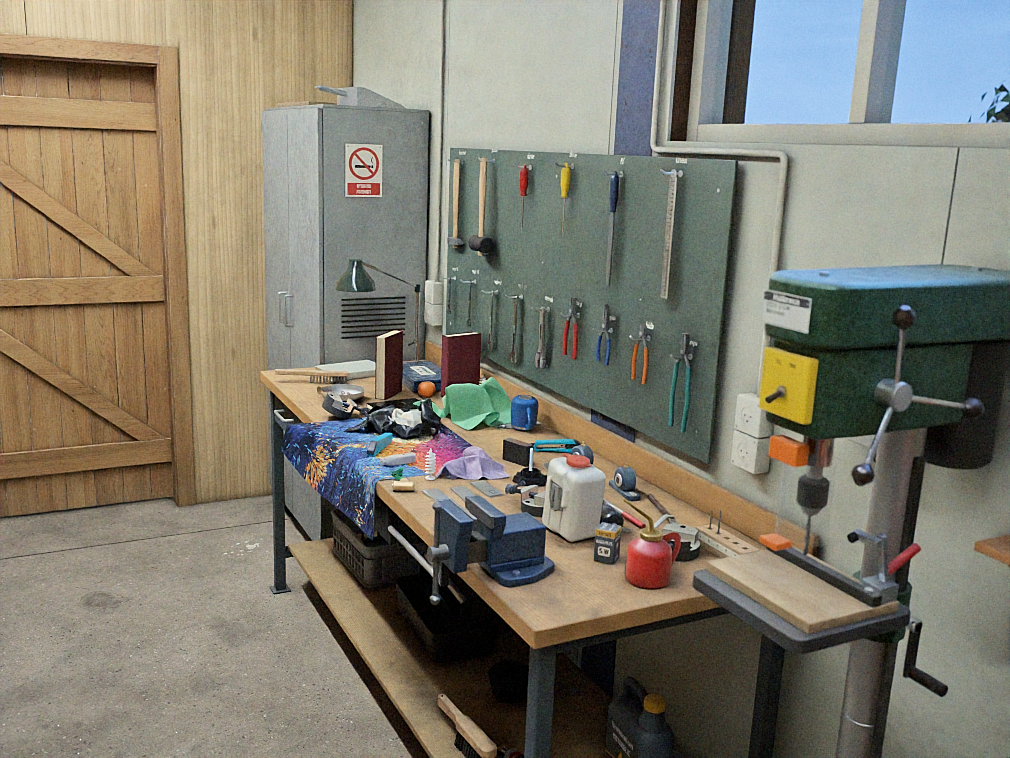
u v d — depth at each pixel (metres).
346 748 2.875
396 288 3.891
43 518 4.485
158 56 4.183
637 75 2.542
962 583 1.767
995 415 1.603
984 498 1.713
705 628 2.464
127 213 4.399
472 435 2.963
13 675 3.190
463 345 3.373
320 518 3.979
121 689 3.134
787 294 1.415
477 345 3.413
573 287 2.864
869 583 1.512
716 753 2.462
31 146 4.163
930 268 1.599
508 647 3.097
